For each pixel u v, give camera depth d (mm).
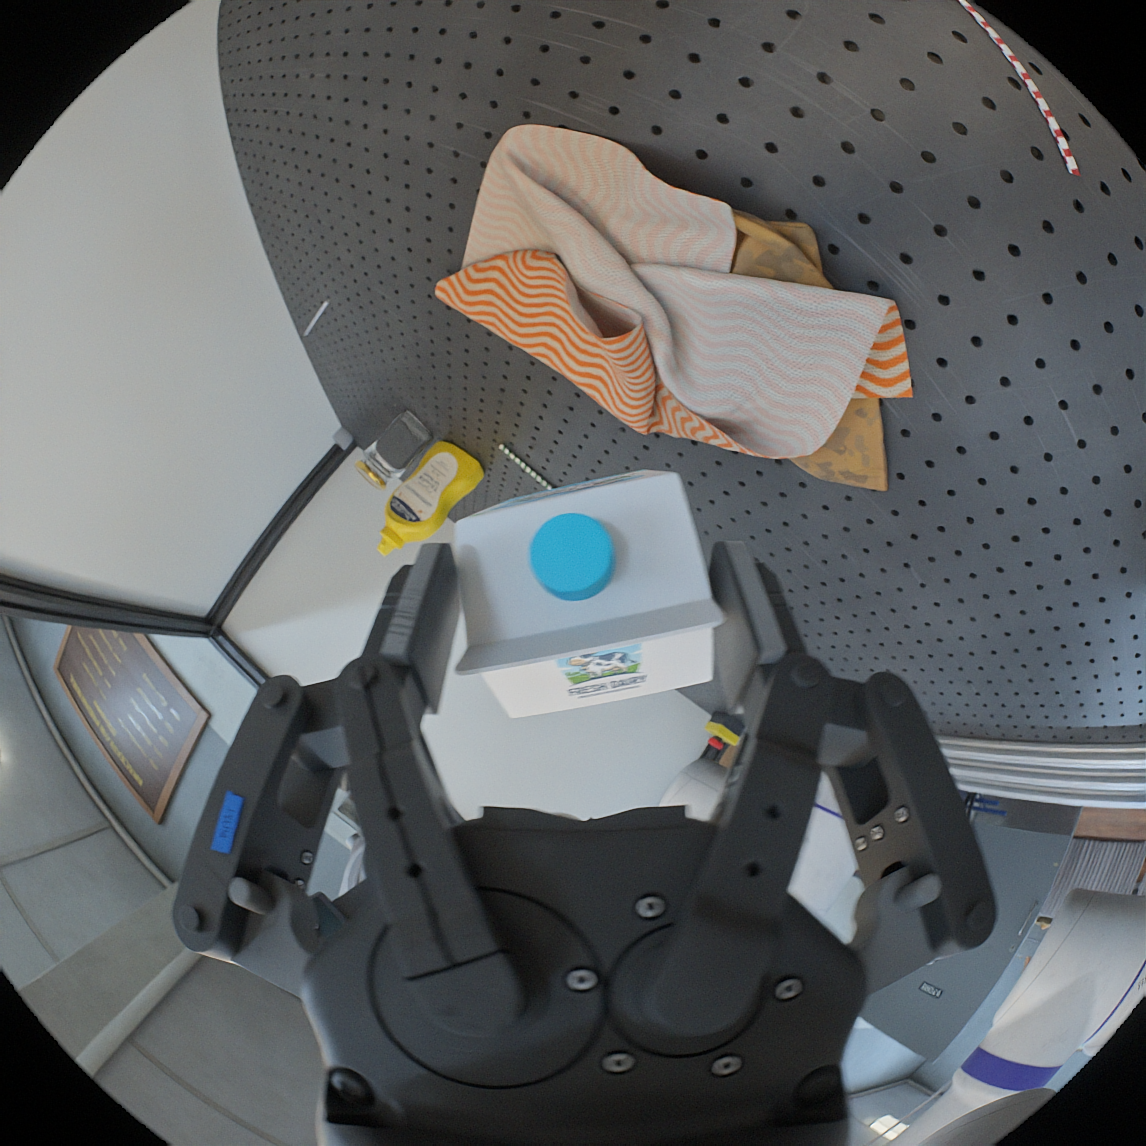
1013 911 1427
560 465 527
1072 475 136
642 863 57
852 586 365
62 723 1296
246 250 403
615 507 118
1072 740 254
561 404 417
